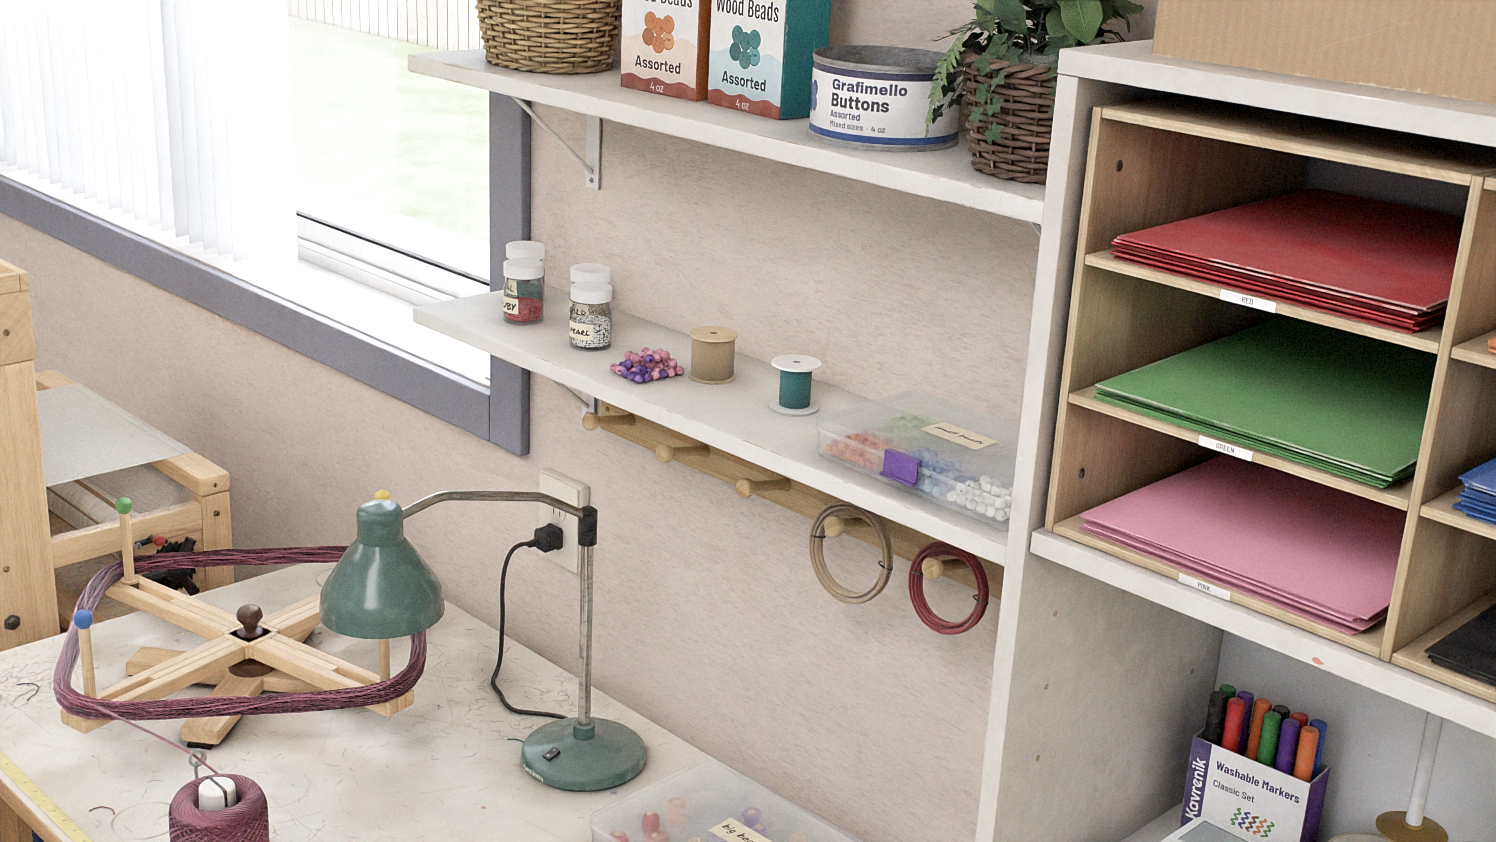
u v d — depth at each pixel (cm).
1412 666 107.6
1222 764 148.2
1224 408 116.3
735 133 159.4
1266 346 130.4
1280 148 106.9
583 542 194.2
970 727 180.8
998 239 165.0
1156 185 123.1
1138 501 127.3
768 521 197.1
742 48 167.0
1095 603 136.3
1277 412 116.0
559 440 223.2
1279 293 109.4
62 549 237.1
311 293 270.1
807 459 163.3
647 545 214.3
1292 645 112.5
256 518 290.4
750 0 164.9
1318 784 144.7
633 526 215.6
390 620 176.4
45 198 323.5
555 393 221.7
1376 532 123.8
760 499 197.3
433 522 249.7
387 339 249.4
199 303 285.5
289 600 241.3
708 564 206.5
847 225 178.8
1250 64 110.2
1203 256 111.9
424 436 246.7
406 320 258.7
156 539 241.7
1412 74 103.3
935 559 167.9
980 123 143.0
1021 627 129.3
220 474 251.5
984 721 179.2
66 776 196.4
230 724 206.0
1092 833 146.9
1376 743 145.2
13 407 226.3
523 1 182.3
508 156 215.8
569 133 208.8
